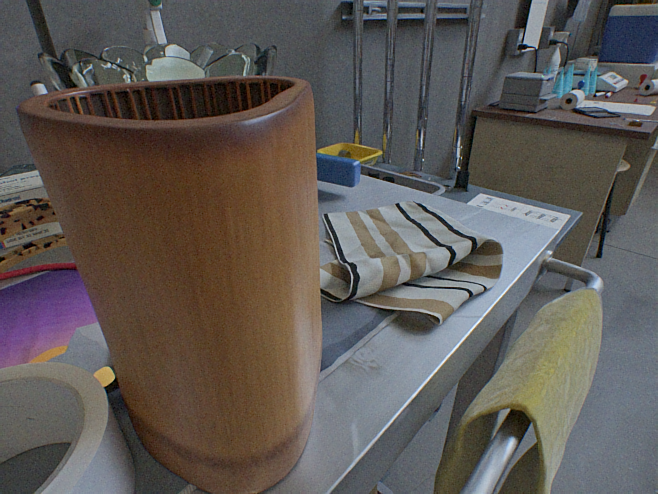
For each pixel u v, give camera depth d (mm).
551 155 1663
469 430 294
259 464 179
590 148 1560
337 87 1119
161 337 145
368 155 1088
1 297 336
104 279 145
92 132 110
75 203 130
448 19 1418
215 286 130
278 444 180
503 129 1754
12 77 599
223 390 154
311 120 168
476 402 295
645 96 2021
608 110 1730
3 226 354
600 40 3076
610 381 1379
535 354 287
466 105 880
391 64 963
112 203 120
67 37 632
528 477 281
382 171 907
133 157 109
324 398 244
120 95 179
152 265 128
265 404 165
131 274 134
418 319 306
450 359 277
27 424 207
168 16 731
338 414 234
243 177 118
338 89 1124
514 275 356
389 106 1011
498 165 1827
